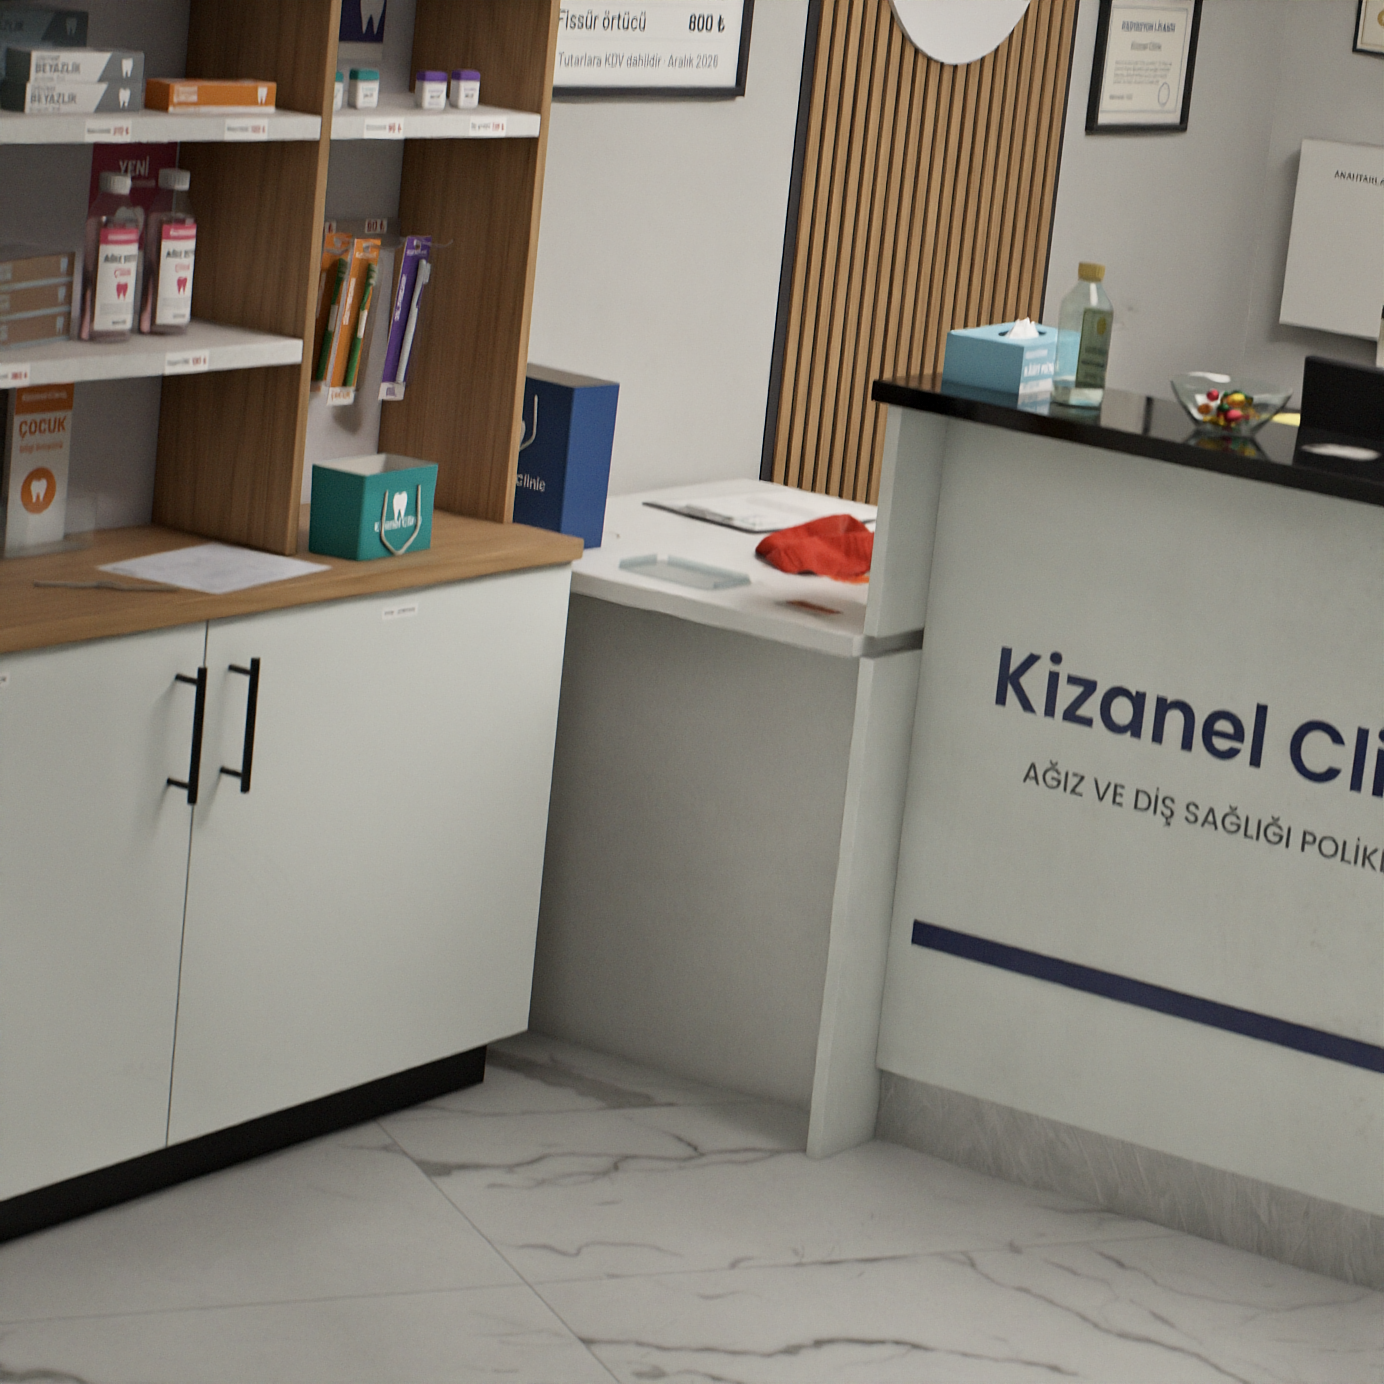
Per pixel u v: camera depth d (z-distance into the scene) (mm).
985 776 5539
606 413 5770
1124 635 5413
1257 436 5305
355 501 5214
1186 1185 5489
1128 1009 5475
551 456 5733
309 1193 5232
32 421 5027
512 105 5511
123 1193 5115
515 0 5489
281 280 5162
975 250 7038
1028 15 7036
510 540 5492
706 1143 5610
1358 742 5269
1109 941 5477
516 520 5777
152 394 5264
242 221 5181
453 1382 4697
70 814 4794
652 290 6245
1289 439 5314
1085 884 5484
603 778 5888
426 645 5324
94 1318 4748
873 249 6748
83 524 5199
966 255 7011
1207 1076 5429
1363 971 5303
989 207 7046
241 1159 5307
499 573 5432
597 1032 5944
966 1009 5595
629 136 6115
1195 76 7628
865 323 6772
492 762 5501
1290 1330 5191
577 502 5759
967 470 5498
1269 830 5344
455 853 5469
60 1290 4818
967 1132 5643
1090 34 7256
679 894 5848
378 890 5338
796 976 5769
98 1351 4657
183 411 5261
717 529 6077
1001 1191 5568
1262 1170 5406
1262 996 5377
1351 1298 5332
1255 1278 5360
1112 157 7413
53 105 4748
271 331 5179
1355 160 7773
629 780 5867
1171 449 5180
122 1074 4966
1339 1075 5337
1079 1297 5212
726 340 6446
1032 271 7234
